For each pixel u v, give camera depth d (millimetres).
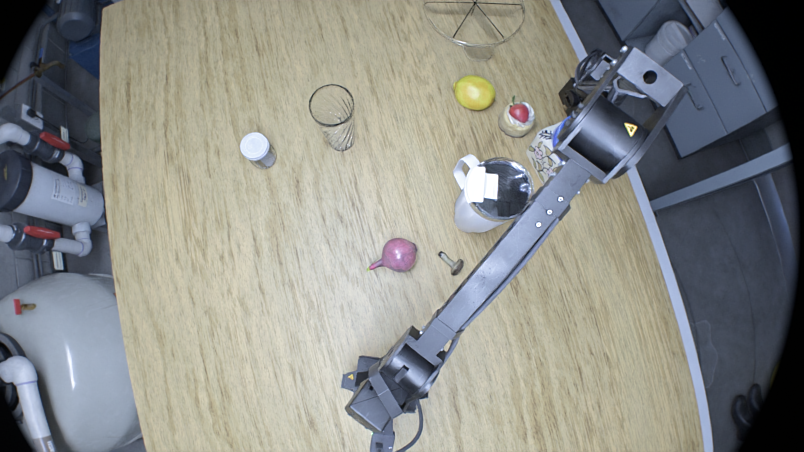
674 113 1611
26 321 794
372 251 774
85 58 1538
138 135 824
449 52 855
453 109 829
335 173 804
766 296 1635
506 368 731
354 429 712
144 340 743
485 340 741
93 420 830
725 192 1734
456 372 730
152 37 873
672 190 1735
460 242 776
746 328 1609
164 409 718
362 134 819
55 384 770
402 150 812
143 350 739
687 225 1704
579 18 1910
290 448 706
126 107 838
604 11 1895
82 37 1436
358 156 810
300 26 870
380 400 515
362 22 871
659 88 368
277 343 742
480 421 713
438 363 476
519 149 811
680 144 1637
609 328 743
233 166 808
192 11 884
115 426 890
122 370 906
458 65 848
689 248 1684
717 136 1413
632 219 783
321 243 777
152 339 743
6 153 907
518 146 813
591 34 1892
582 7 1925
